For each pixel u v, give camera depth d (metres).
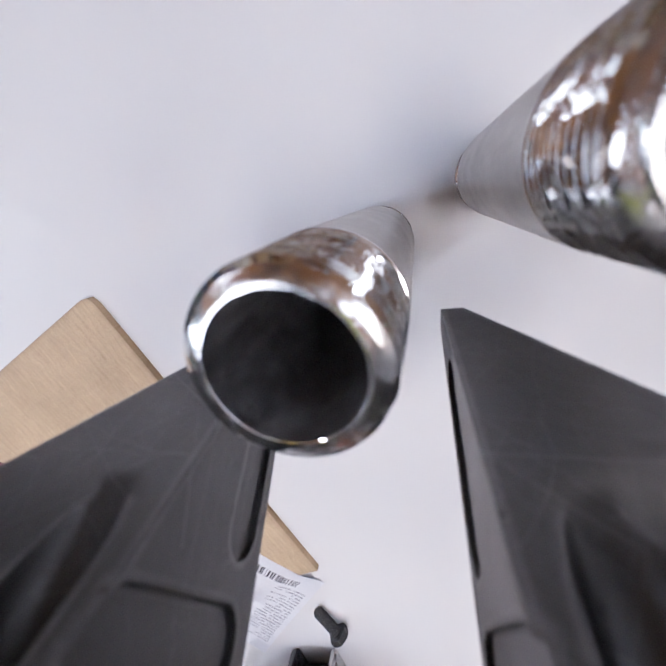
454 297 0.143
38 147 0.156
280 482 0.208
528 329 0.142
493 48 0.110
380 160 0.129
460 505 0.186
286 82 0.126
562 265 0.130
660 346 0.134
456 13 0.109
